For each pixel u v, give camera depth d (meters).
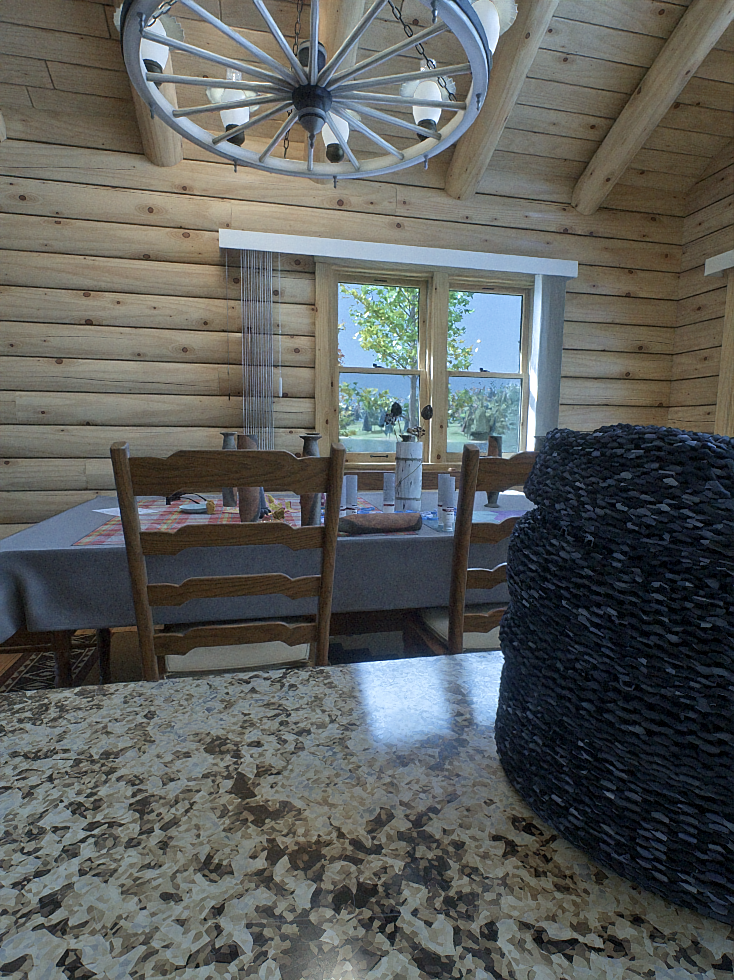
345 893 0.195
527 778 0.240
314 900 0.192
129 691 0.342
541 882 0.201
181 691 0.343
